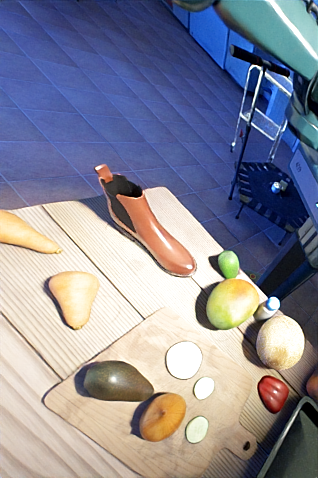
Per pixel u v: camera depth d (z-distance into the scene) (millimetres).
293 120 326
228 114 2843
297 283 872
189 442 347
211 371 418
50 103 1455
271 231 2059
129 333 378
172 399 326
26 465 266
